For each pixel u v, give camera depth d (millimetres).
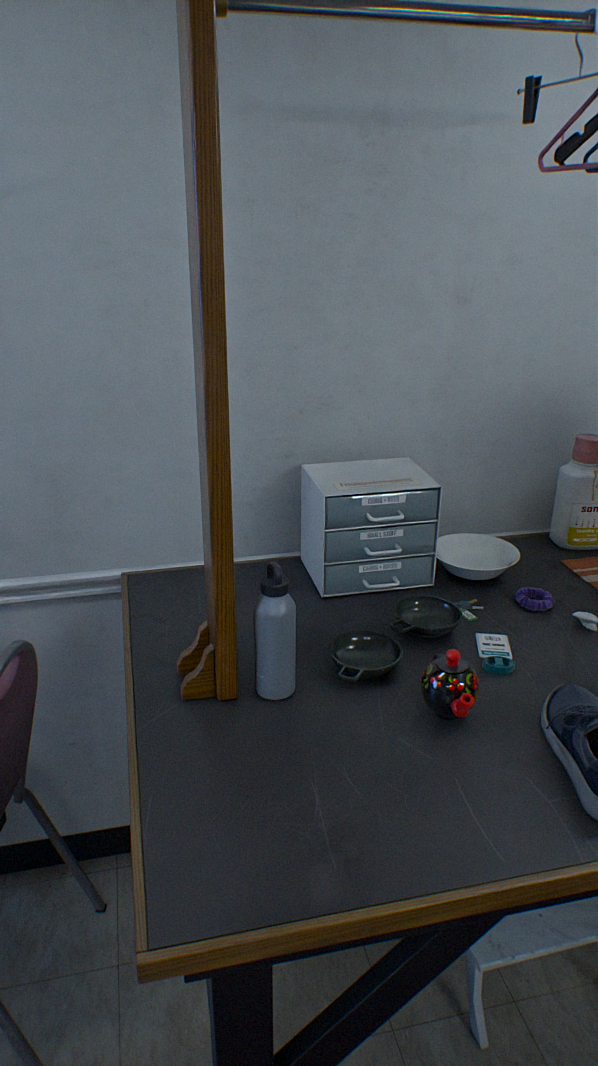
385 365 1791
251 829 1079
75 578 1800
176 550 1856
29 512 1735
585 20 1094
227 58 1470
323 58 1508
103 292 1586
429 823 1091
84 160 1483
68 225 1521
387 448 1877
